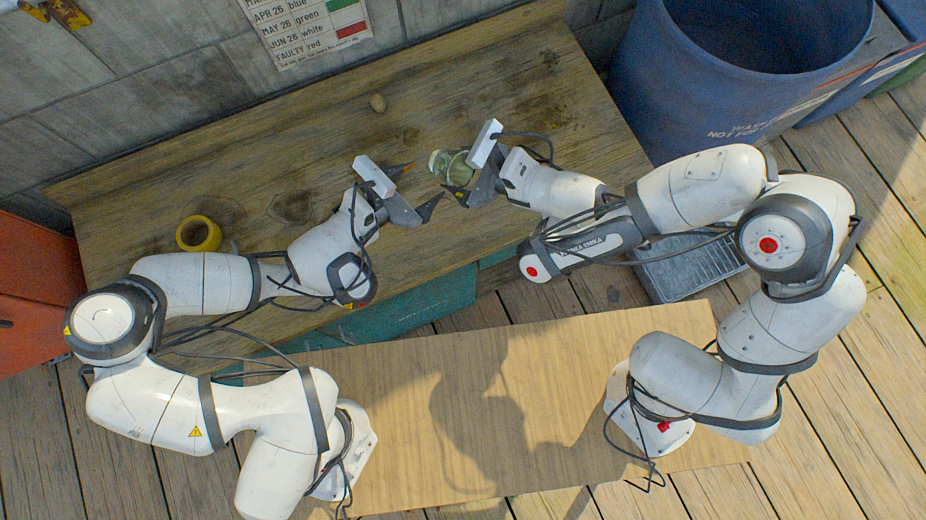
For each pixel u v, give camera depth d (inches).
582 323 46.80
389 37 52.29
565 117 54.18
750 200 25.66
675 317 46.78
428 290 56.97
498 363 45.92
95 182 50.53
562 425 44.29
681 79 50.66
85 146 48.44
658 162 64.53
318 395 31.22
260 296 35.48
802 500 73.55
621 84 60.70
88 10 36.62
